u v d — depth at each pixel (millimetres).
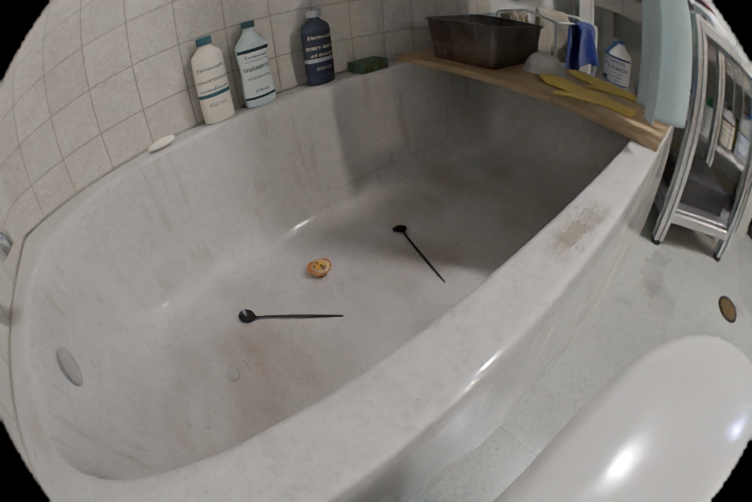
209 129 661
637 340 718
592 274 421
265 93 706
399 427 226
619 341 728
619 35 1372
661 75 419
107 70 473
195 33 569
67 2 261
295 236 877
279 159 798
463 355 265
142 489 175
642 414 192
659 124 578
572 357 720
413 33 932
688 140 689
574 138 953
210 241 759
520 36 761
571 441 196
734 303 711
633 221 583
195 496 180
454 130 1099
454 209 935
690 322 716
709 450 135
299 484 196
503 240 837
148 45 511
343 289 759
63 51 354
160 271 687
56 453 169
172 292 713
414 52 940
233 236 793
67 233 477
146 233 641
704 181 807
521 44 785
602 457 177
